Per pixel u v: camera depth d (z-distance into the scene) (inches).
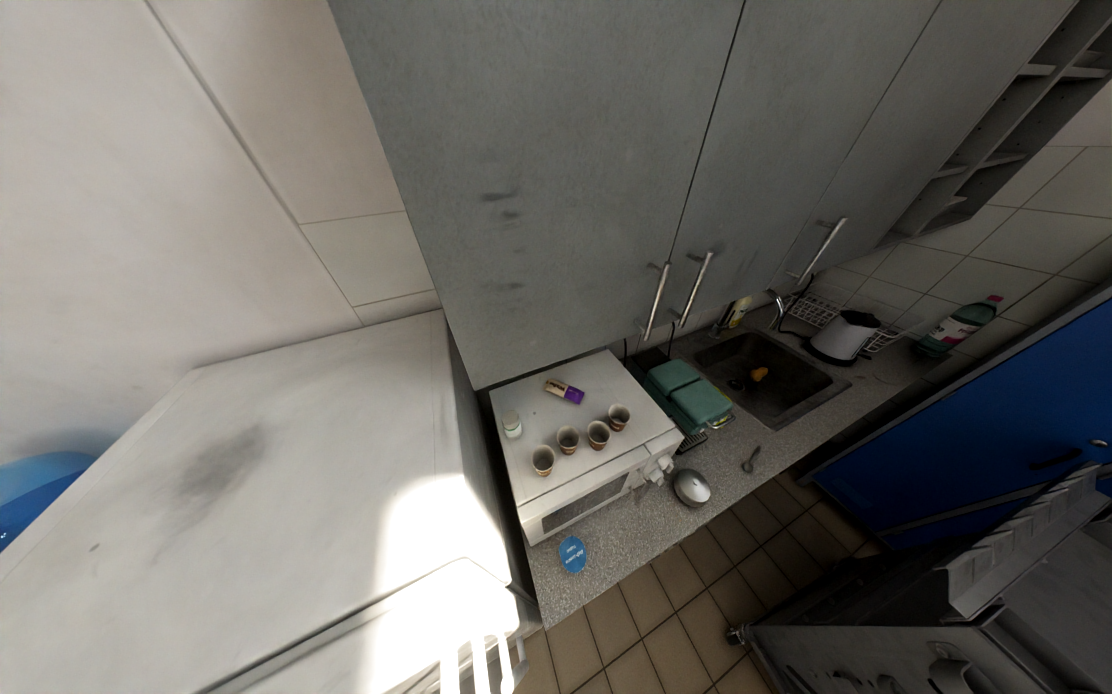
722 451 32.99
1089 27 22.19
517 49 8.27
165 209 15.50
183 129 14.10
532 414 27.28
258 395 18.17
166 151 14.30
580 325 17.48
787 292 59.59
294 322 21.93
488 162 9.77
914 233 33.37
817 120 15.17
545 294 14.67
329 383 18.78
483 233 11.26
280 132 15.53
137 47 12.26
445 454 14.14
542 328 16.19
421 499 12.43
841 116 15.76
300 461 14.21
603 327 18.63
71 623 9.63
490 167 9.90
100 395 19.54
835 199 20.98
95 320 17.08
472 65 8.07
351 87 15.61
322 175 17.35
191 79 13.32
